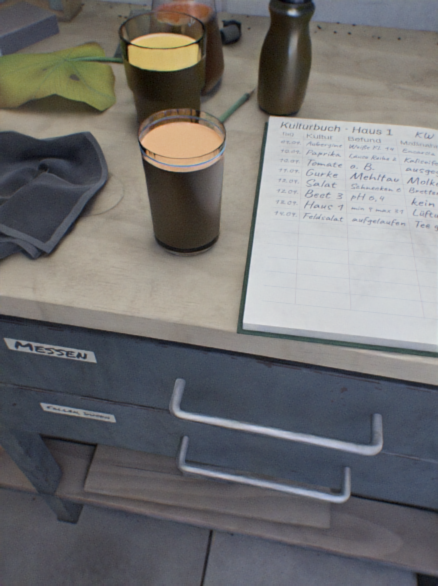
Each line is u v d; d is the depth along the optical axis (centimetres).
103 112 58.9
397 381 43.1
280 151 52.6
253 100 61.3
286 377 45.3
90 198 49.1
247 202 49.1
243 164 53.1
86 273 42.7
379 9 76.7
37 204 45.5
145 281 42.3
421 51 70.0
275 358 44.3
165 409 55.8
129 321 40.8
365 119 58.8
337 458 56.4
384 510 94.3
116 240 45.4
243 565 106.1
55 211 45.6
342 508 94.4
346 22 78.9
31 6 71.2
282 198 47.7
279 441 55.9
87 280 42.2
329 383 44.7
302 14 50.4
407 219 45.9
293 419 51.3
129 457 98.0
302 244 43.7
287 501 93.2
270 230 44.9
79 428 63.7
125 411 57.4
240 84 63.6
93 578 104.1
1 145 51.1
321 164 51.2
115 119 58.1
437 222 45.7
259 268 41.8
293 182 49.3
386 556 89.4
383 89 63.3
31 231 43.5
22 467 86.5
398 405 45.4
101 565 105.7
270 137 54.2
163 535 109.5
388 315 38.7
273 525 92.3
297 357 40.3
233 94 62.1
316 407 48.5
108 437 64.3
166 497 93.3
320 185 49.0
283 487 56.1
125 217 47.4
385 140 53.9
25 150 51.2
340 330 37.8
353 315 38.7
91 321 41.8
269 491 94.3
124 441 64.4
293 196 47.9
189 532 109.9
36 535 109.2
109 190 49.9
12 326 47.1
